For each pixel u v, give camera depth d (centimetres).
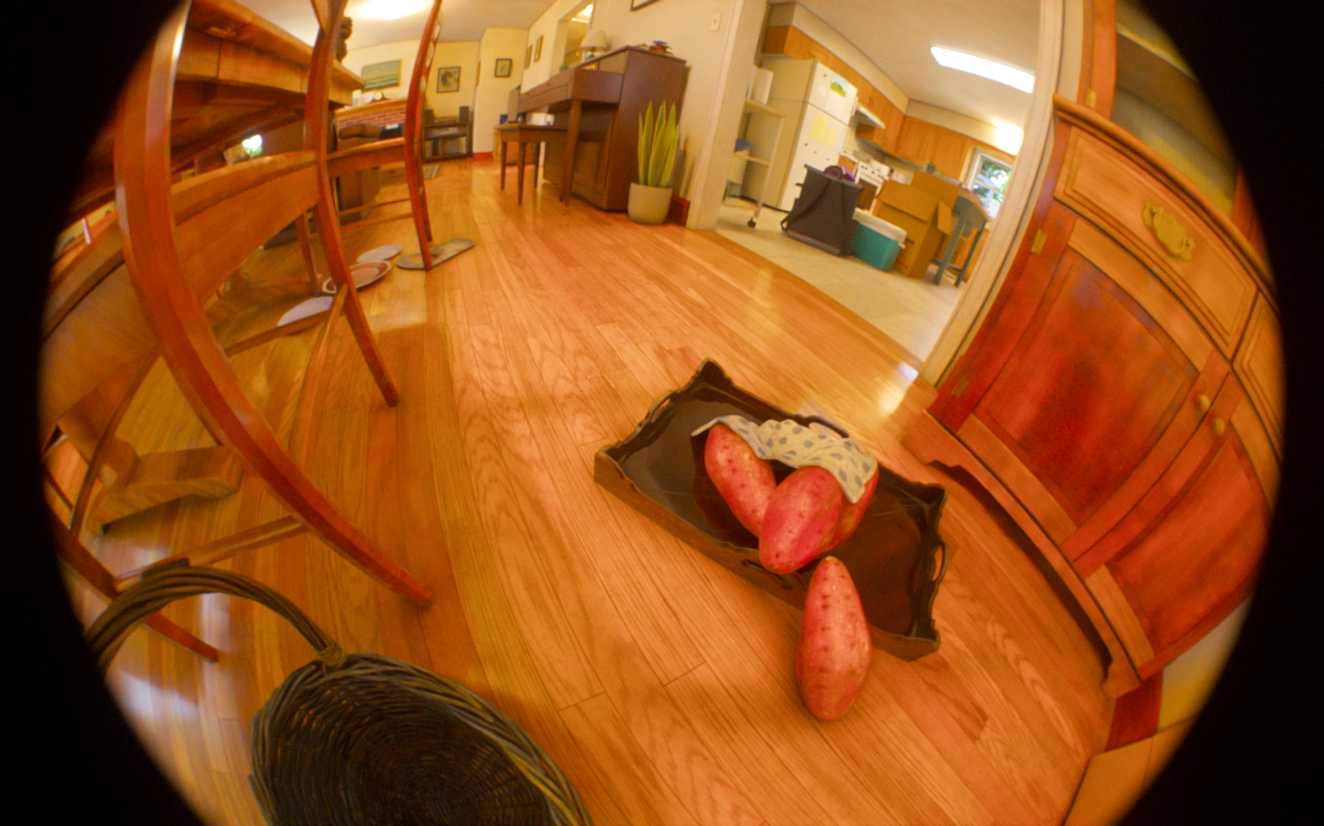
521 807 16.3
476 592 34.2
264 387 46.7
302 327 34.8
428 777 15.9
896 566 43.0
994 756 16.5
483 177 274.9
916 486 53.3
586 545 42.2
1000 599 38.4
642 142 145.6
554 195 208.9
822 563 35.1
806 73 222.2
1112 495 24.9
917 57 192.8
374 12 143.9
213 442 32.3
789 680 31.4
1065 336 32.2
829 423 58.8
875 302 144.4
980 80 159.9
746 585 41.0
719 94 128.4
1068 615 32.1
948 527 51.1
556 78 132.1
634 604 37.3
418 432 49.8
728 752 24.5
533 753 15.9
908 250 218.3
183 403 33.2
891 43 191.8
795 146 269.0
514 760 14.9
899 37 171.7
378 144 61.2
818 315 113.4
